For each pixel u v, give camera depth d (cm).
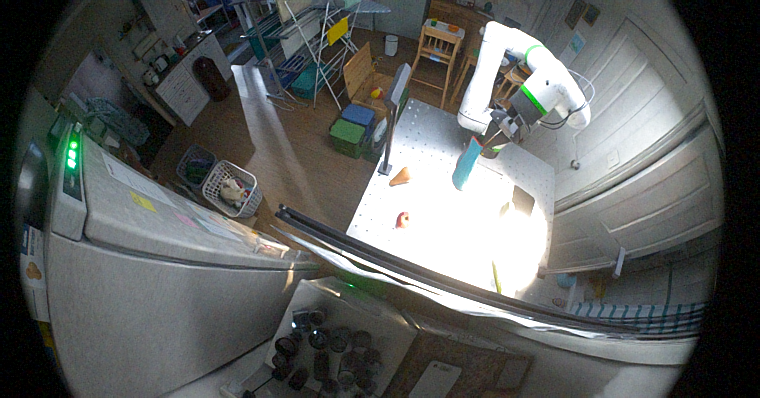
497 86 183.2
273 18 157.8
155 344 22.8
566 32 102.1
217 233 56.6
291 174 197.1
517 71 155.7
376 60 255.5
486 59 65.4
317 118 219.8
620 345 21.4
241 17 247.2
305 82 217.0
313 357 74.8
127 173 34.7
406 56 260.3
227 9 300.0
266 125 218.0
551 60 31.3
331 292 94.2
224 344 54.9
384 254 25.5
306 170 198.5
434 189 97.1
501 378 61.8
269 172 198.0
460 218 92.4
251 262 62.2
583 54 81.9
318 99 229.5
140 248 21.0
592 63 71.9
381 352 76.3
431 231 90.5
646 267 72.7
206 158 203.0
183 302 33.6
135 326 18.0
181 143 215.1
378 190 96.8
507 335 97.7
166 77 149.0
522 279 81.7
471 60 163.0
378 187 97.3
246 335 71.9
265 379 68.1
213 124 222.7
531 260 84.6
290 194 190.4
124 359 12.0
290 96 232.7
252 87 242.5
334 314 82.2
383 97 224.2
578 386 28.7
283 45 155.1
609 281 131.5
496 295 23.3
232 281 53.7
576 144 96.4
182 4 123.3
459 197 95.8
